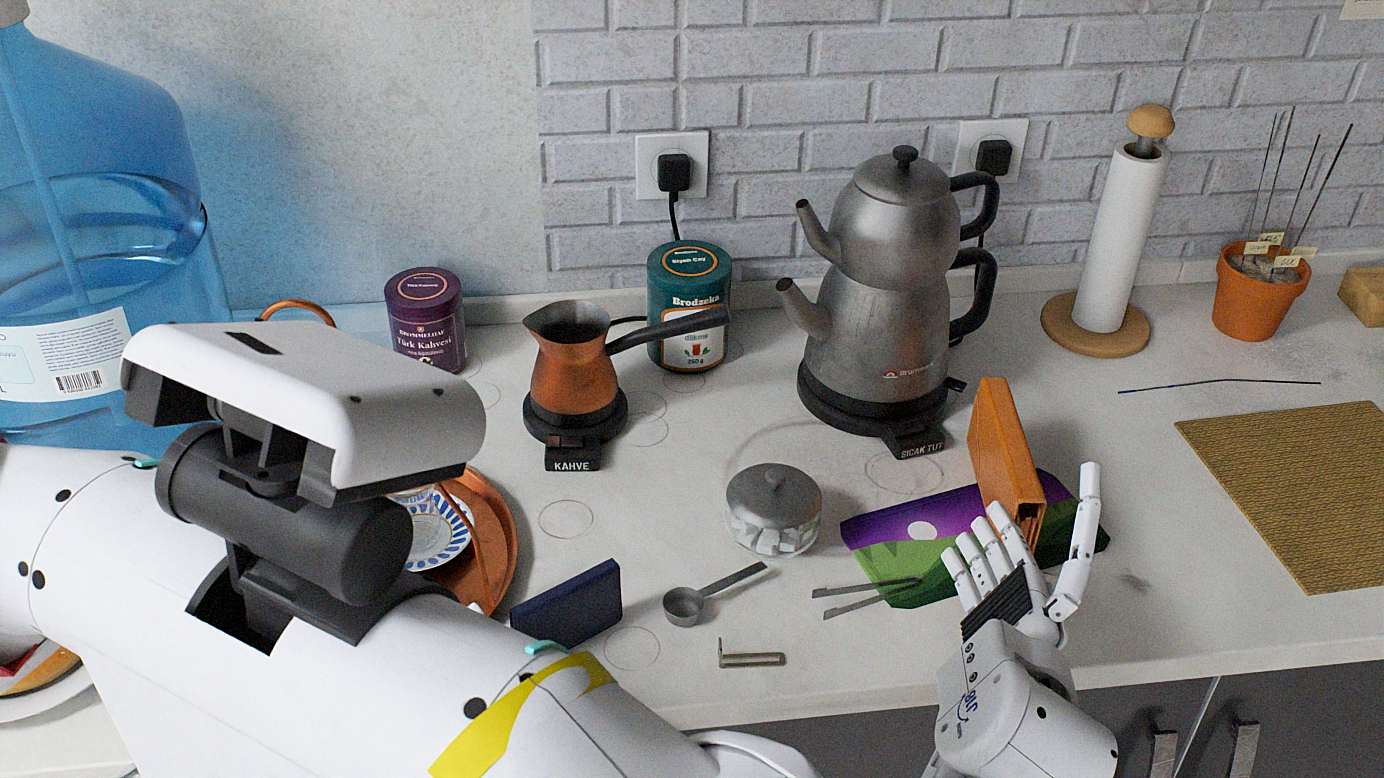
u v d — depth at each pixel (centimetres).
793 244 149.7
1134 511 125.5
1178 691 115.8
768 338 148.1
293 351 51.8
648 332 128.0
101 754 99.9
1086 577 91.1
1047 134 145.1
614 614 110.9
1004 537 101.8
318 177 136.3
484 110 134.1
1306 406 140.0
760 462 130.2
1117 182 137.3
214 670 54.0
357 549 50.4
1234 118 147.3
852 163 143.9
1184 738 121.0
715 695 106.0
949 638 111.7
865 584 115.5
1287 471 130.3
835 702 107.5
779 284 126.6
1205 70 142.7
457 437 53.0
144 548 56.9
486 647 52.6
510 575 114.1
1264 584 117.9
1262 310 146.0
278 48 126.8
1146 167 134.5
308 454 47.7
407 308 133.2
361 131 133.6
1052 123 144.2
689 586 116.0
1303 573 118.5
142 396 51.2
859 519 123.2
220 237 139.2
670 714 105.3
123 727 59.7
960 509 124.7
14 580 59.0
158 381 50.8
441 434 51.9
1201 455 132.1
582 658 53.8
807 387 137.1
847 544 120.4
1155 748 117.4
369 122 133.1
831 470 129.4
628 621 112.4
